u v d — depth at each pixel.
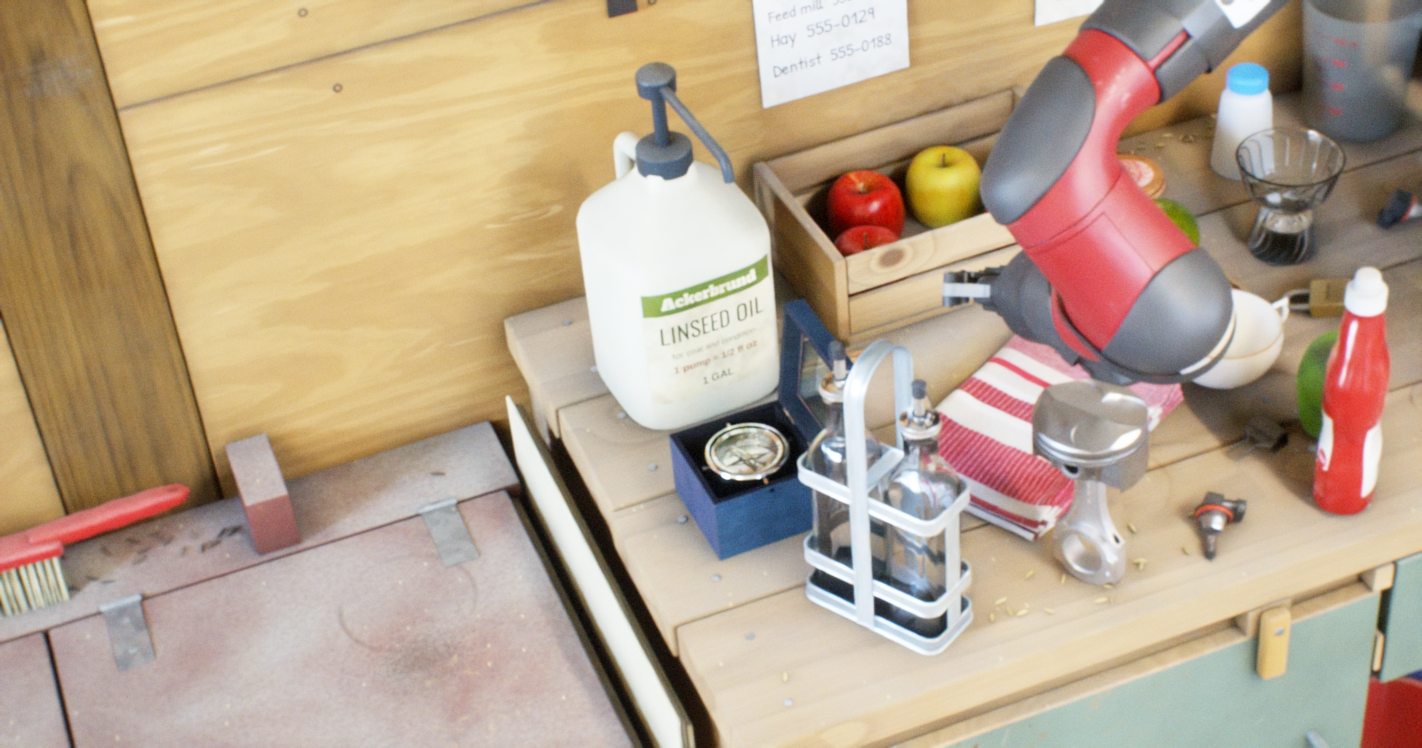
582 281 2.269
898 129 2.289
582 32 2.112
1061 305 1.607
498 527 2.192
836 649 1.871
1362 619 1.987
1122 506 1.979
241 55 1.999
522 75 2.114
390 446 2.295
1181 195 2.331
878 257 2.130
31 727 2.031
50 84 1.949
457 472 2.258
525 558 2.155
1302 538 1.933
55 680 2.079
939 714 1.850
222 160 2.049
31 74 1.938
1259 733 2.024
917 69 2.275
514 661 2.052
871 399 2.115
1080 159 1.497
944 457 2.025
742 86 2.210
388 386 2.253
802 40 2.200
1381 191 2.311
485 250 2.206
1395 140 2.379
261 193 2.082
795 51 2.204
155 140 2.015
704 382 2.076
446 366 2.266
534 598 2.113
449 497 2.230
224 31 1.981
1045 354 2.123
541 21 2.090
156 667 2.078
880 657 1.861
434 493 2.236
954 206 2.266
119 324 2.103
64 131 1.978
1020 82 2.332
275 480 2.168
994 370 2.112
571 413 2.130
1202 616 1.904
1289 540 1.932
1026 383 2.101
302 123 2.058
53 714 2.042
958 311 2.208
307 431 2.248
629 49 2.141
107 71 1.962
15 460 2.144
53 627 2.133
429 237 2.175
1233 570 1.909
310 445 2.258
